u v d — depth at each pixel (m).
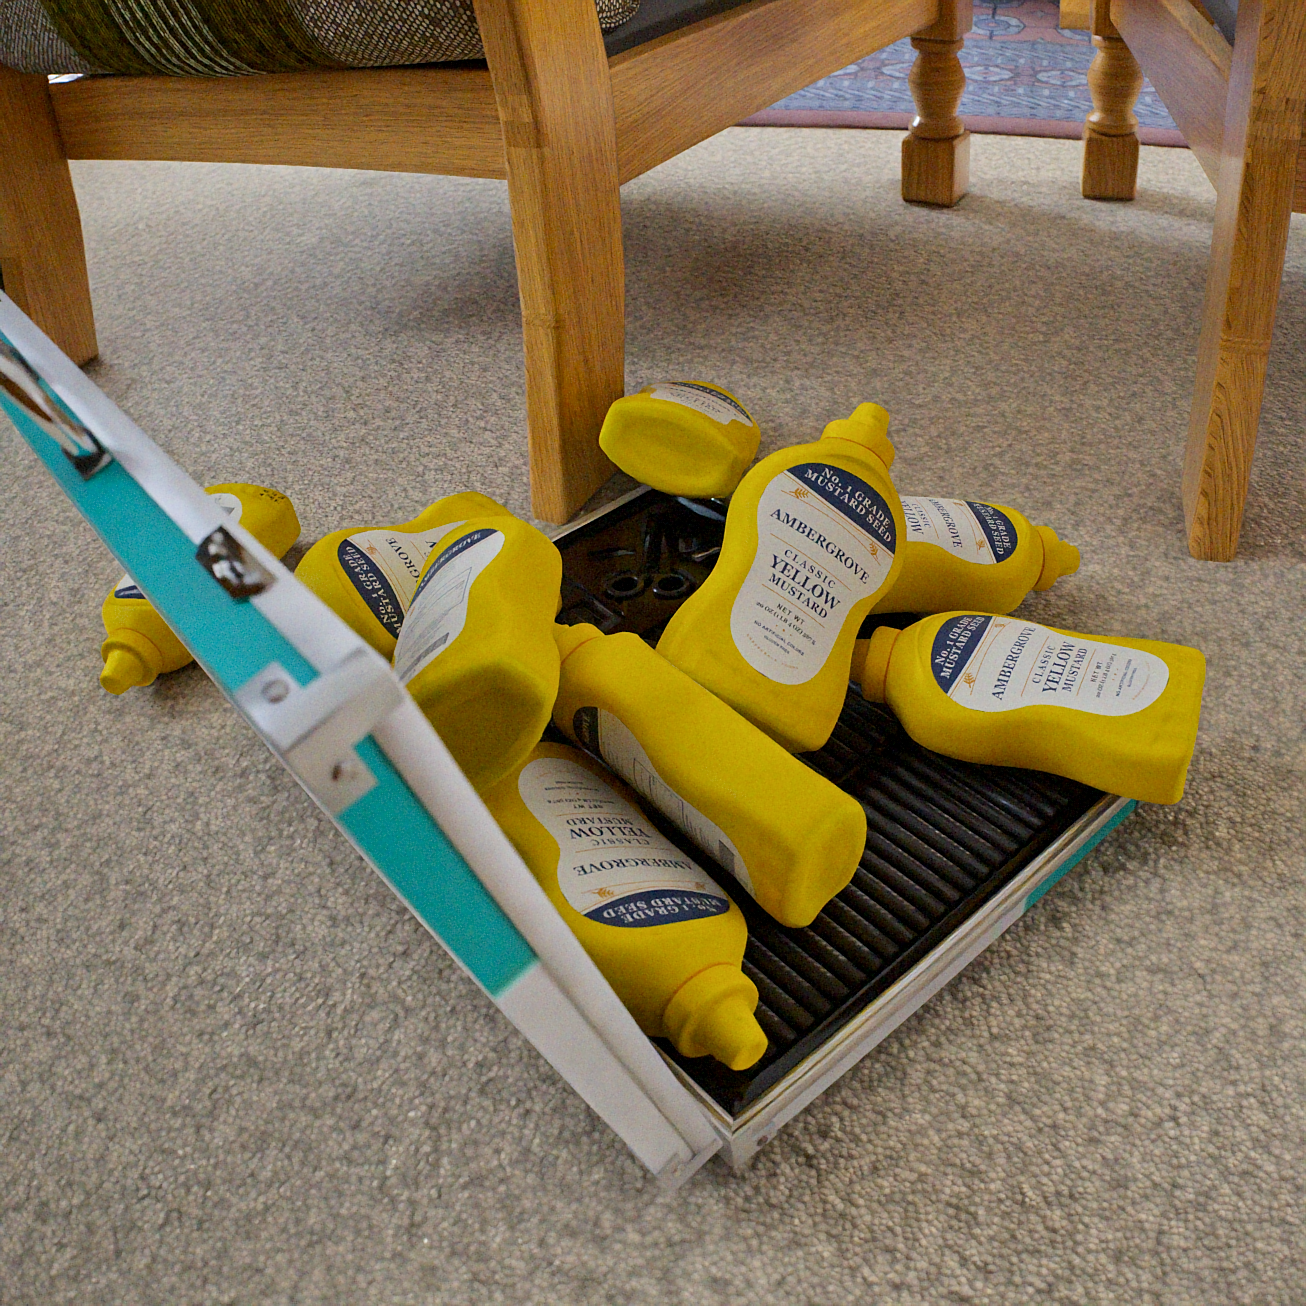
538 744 0.587
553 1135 0.526
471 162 0.865
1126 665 0.599
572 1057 0.372
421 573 0.625
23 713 0.774
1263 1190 0.470
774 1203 0.493
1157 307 1.094
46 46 0.899
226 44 0.815
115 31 0.839
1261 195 0.663
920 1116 0.518
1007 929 0.590
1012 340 1.056
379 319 1.192
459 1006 0.582
